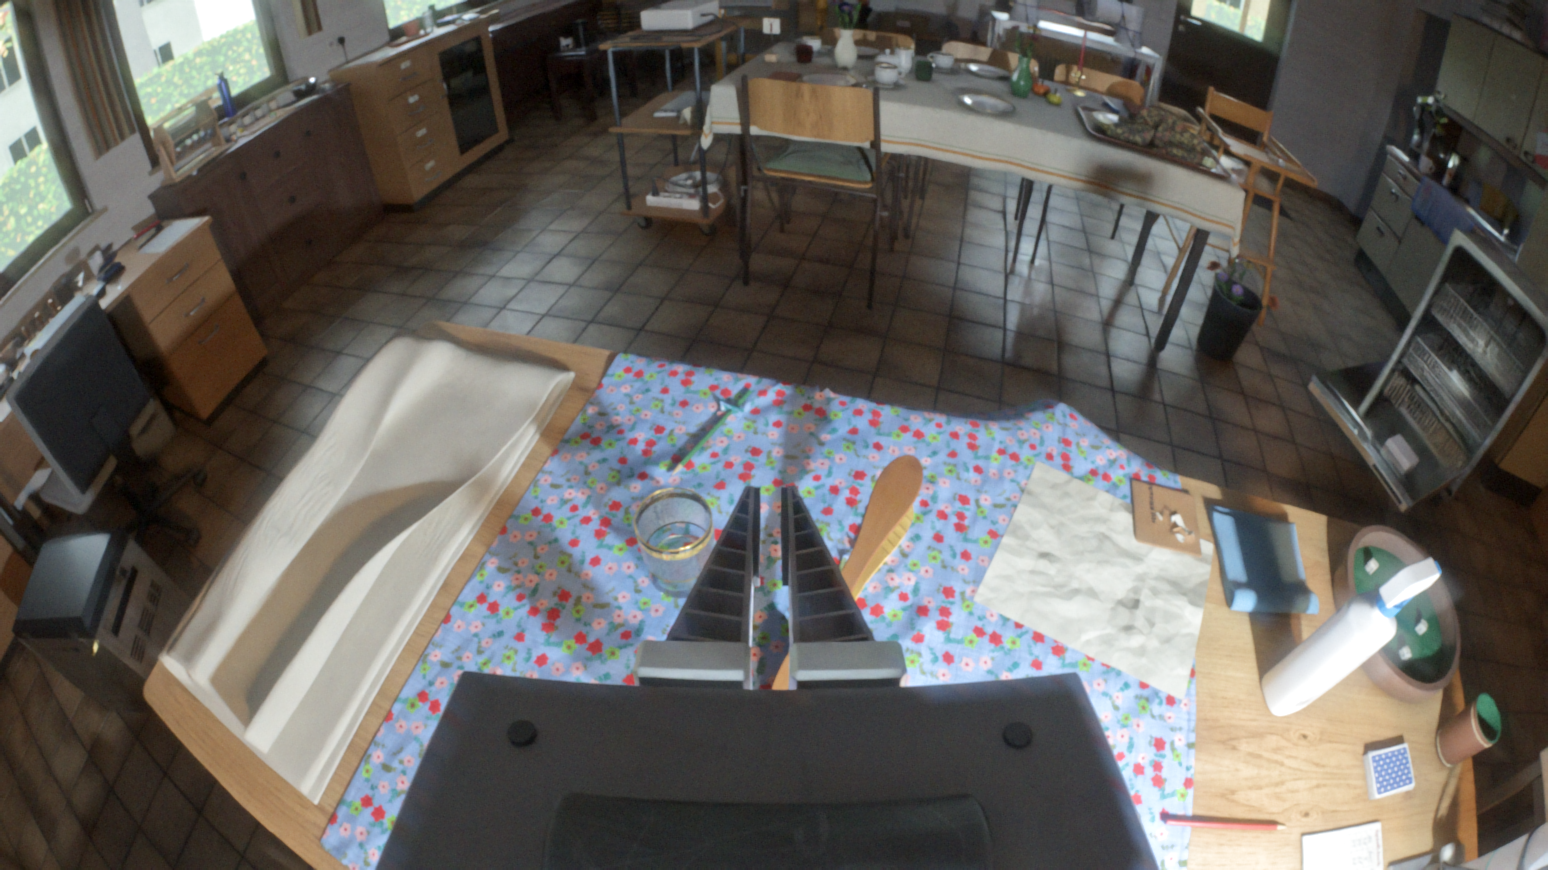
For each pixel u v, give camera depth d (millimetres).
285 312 2500
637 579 687
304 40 2368
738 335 2182
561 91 4327
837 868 81
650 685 138
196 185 1842
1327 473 1693
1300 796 449
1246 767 489
